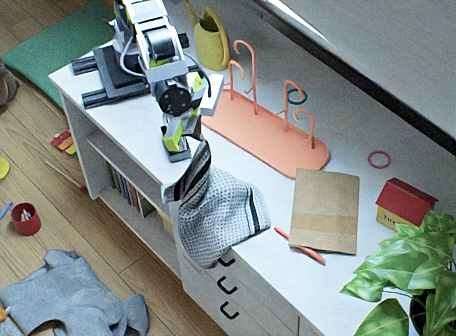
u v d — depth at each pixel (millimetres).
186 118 1536
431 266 1296
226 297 1924
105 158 2177
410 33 501
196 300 2137
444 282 1255
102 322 2156
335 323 1559
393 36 589
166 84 1425
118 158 2162
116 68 1961
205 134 1887
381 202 1666
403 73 903
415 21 434
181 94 1433
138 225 2323
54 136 2640
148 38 1443
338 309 1580
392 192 1661
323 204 1745
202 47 1991
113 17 2972
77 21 2941
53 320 2219
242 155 1844
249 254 1664
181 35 2076
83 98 1928
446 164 1831
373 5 493
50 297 2231
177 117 1529
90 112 1931
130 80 1933
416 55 607
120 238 2403
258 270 1638
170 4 2939
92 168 2315
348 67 2228
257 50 2084
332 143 1871
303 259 1657
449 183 1794
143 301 2215
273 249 1673
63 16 3088
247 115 1924
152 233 2305
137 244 2389
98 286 2281
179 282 2303
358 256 1663
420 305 1447
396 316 1341
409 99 1472
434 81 720
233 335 2051
